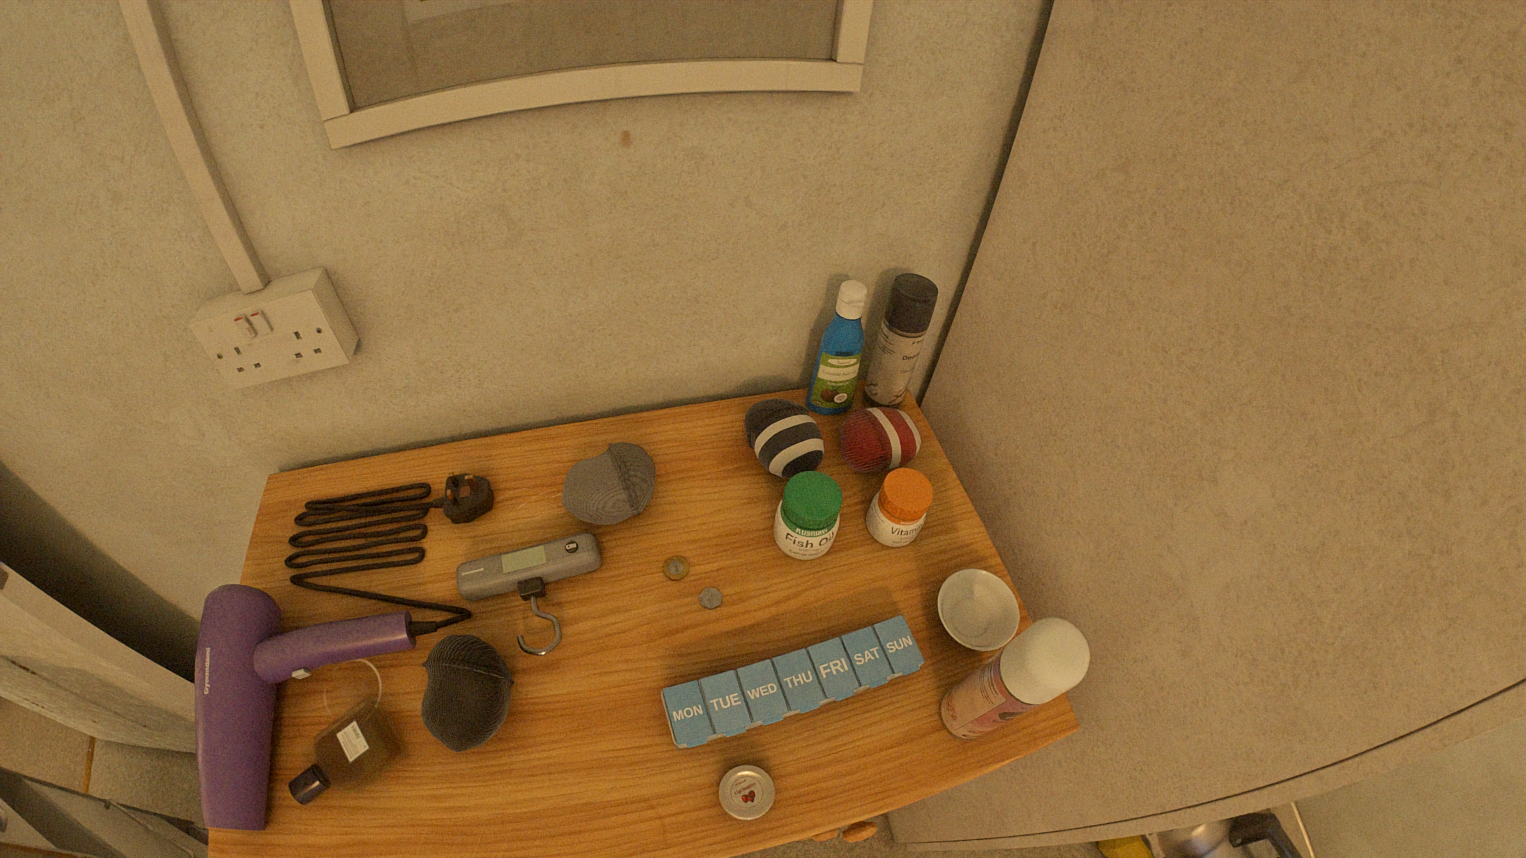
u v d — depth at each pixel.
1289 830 0.897
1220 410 0.308
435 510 0.520
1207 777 0.314
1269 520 0.274
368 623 0.394
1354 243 0.190
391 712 0.387
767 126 0.429
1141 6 0.277
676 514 0.538
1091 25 0.328
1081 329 0.434
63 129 0.201
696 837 0.354
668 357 0.602
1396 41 0.125
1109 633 0.437
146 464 0.471
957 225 0.554
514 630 0.450
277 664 0.350
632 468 0.503
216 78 0.251
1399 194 0.155
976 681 0.365
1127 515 0.409
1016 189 0.476
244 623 0.349
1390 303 0.176
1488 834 0.371
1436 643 0.152
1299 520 0.251
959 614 0.478
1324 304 0.218
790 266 0.549
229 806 0.265
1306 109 0.193
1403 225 0.158
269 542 0.472
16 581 0.332
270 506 0.500
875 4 0.362
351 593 0.446
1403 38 0.120
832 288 0.584
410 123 0.329
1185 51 0.260
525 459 0.569
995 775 0.641
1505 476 0.118
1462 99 0.104
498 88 0.332
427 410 0.563
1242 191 0.256
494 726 0.368
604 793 0.370
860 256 0.559
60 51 0.163
